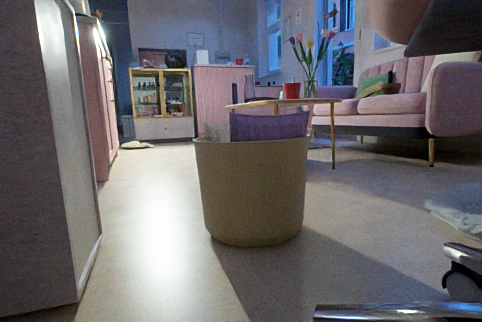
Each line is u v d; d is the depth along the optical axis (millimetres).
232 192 754
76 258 607
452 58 2053
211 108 4339
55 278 547
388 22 346
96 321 528
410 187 1344
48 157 513
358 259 711
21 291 533
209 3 5931
